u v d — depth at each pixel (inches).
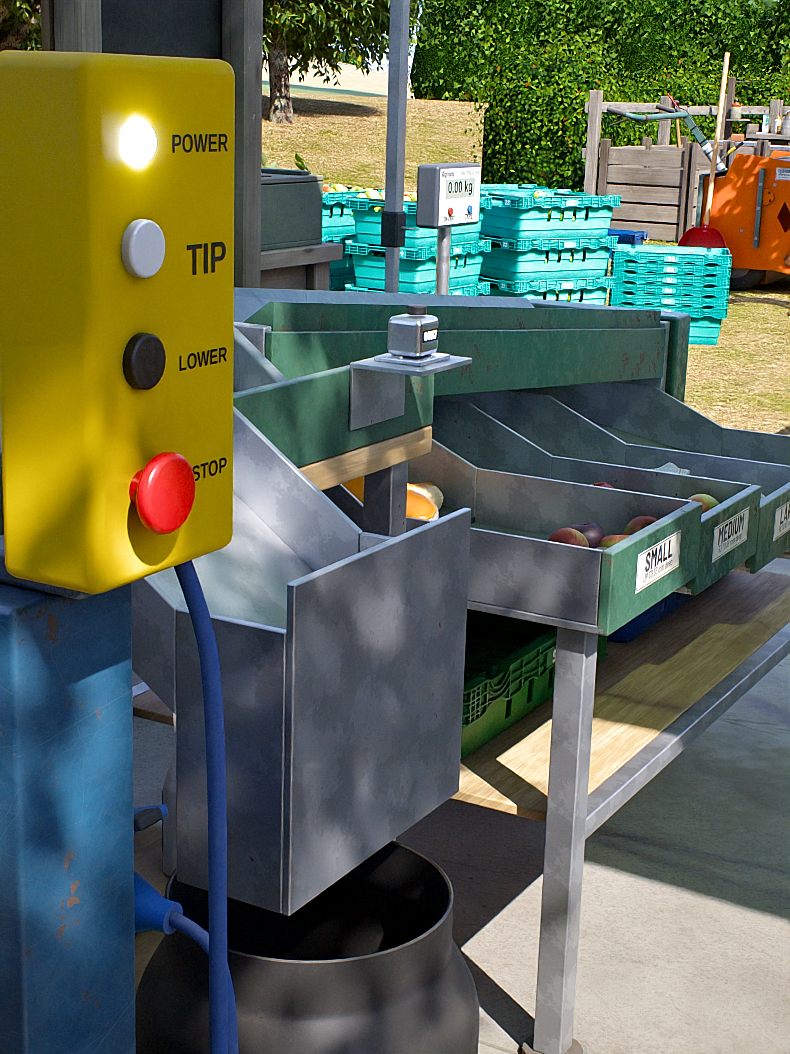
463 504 94.38
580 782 81.94
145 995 58.93
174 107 32.08
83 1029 38.44
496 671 92.06
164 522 32.52
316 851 53.74
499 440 103.96
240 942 66.25
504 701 94.31
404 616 56.58
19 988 36.37
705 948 98.08
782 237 419.77
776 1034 89.36
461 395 118.52
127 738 38.18
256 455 63.75
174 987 57.50
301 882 53.19
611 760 91.56
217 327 34.41
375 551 54.12
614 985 93.68
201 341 34.00
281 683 51.08
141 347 31.94
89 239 30.70
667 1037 88.72
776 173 416.98
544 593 79.37
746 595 122.76
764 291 431.86
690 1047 87.86
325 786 53.60
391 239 141.81
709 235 424.72
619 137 659.21
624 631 110.81
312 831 53.31
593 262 309.70
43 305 31.48
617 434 133.72
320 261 180.83
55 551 32.63
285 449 68.49
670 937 99.21
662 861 108.99
